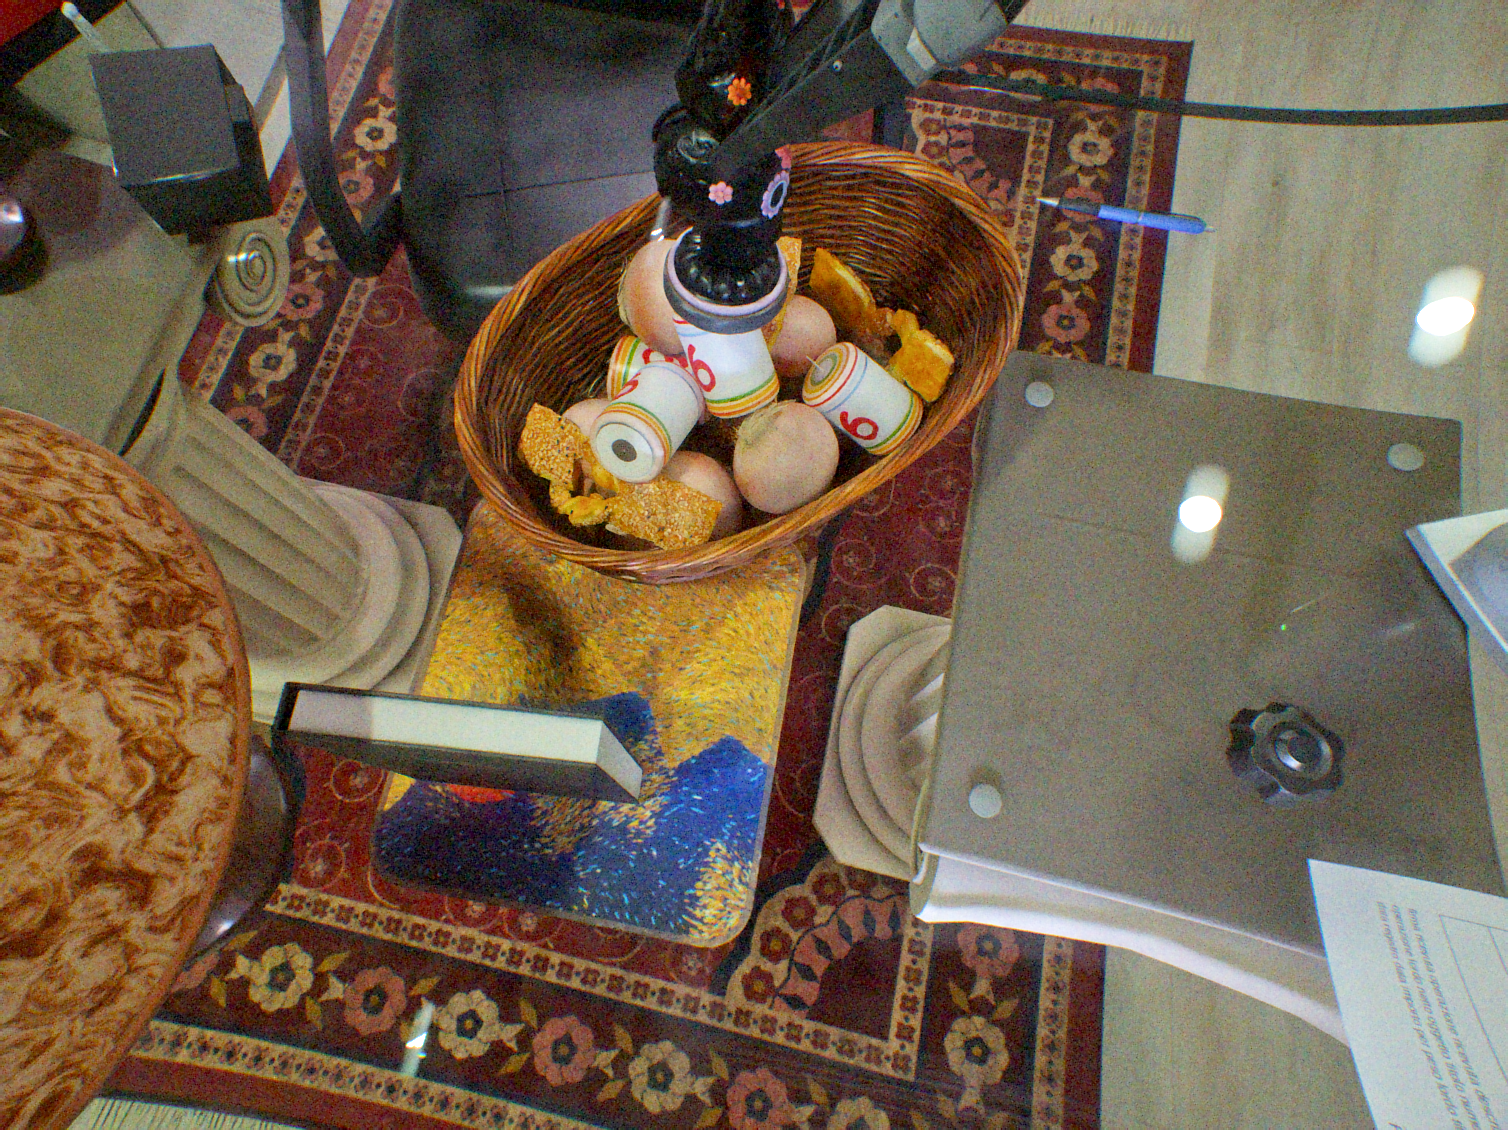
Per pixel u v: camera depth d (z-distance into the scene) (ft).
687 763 1.985
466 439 1.792
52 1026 0.996
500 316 1.894
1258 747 1.835
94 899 1.002
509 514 1.733
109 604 1.089
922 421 2.134
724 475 1.940
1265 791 1.845
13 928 0.953
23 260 2.461
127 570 1.136
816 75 1.060
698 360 1.867
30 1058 0.991
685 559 1.696
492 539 2.175
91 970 1.009
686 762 1.986
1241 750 1.852
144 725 1.062
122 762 1.033
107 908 1.012
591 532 2.028
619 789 1.630
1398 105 5.698
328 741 1.376
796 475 1.849
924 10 0.896
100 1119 4.008
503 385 1.967
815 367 2.055
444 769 1.636
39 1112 1.015
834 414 2.013
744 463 1.903
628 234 2.012
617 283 2.093
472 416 1.820
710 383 1.890
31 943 0.966
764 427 1.862
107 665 1.052
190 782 1.091
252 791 1.908
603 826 1.943
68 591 1.061
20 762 0.959
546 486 2.131
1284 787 1.810
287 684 1.379
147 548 1.184
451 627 2.101
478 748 1.350
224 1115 3.979
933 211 2.063
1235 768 1.864
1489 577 2.034
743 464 1.907
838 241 2.229
